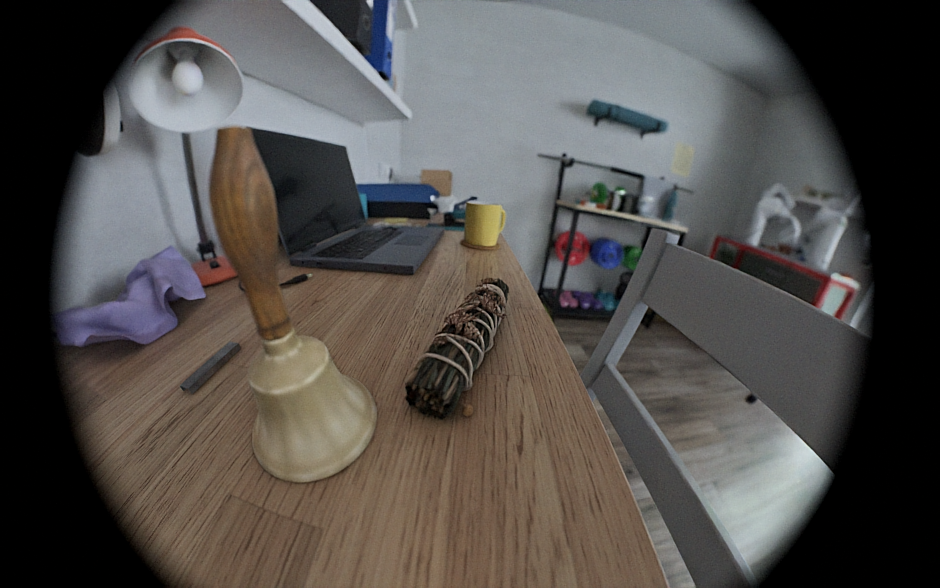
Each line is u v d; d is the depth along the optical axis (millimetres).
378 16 434
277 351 95
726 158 1393
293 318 230
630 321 275
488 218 497
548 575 68
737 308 142
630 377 1186
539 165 1616
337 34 316
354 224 581
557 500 99
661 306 228
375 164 1224
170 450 85
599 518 88
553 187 1681
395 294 299
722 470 630
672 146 1433
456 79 1366
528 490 105
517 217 1802
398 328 233
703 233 1719
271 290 87
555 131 1495
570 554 75
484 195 1740
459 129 1530
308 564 64
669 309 216
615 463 115
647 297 251
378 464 113
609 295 1793
